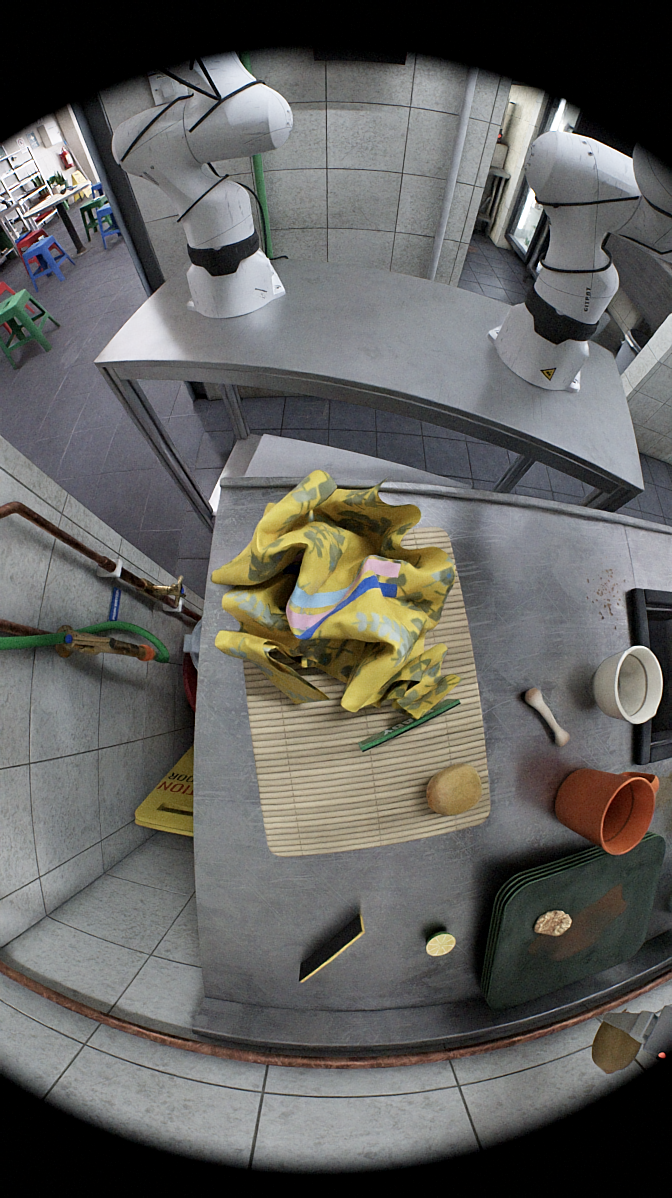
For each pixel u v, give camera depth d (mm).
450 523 390
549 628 363
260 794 330
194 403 1486
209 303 478
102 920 397
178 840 795
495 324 498
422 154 424
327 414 1450
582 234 208
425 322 493
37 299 1936
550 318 348
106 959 308
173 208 579
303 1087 157
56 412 1534
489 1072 150
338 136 397
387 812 324
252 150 222
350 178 523
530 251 1546
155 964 329
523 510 393
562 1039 164
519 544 384
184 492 1010
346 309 501
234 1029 223
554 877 263
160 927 423
